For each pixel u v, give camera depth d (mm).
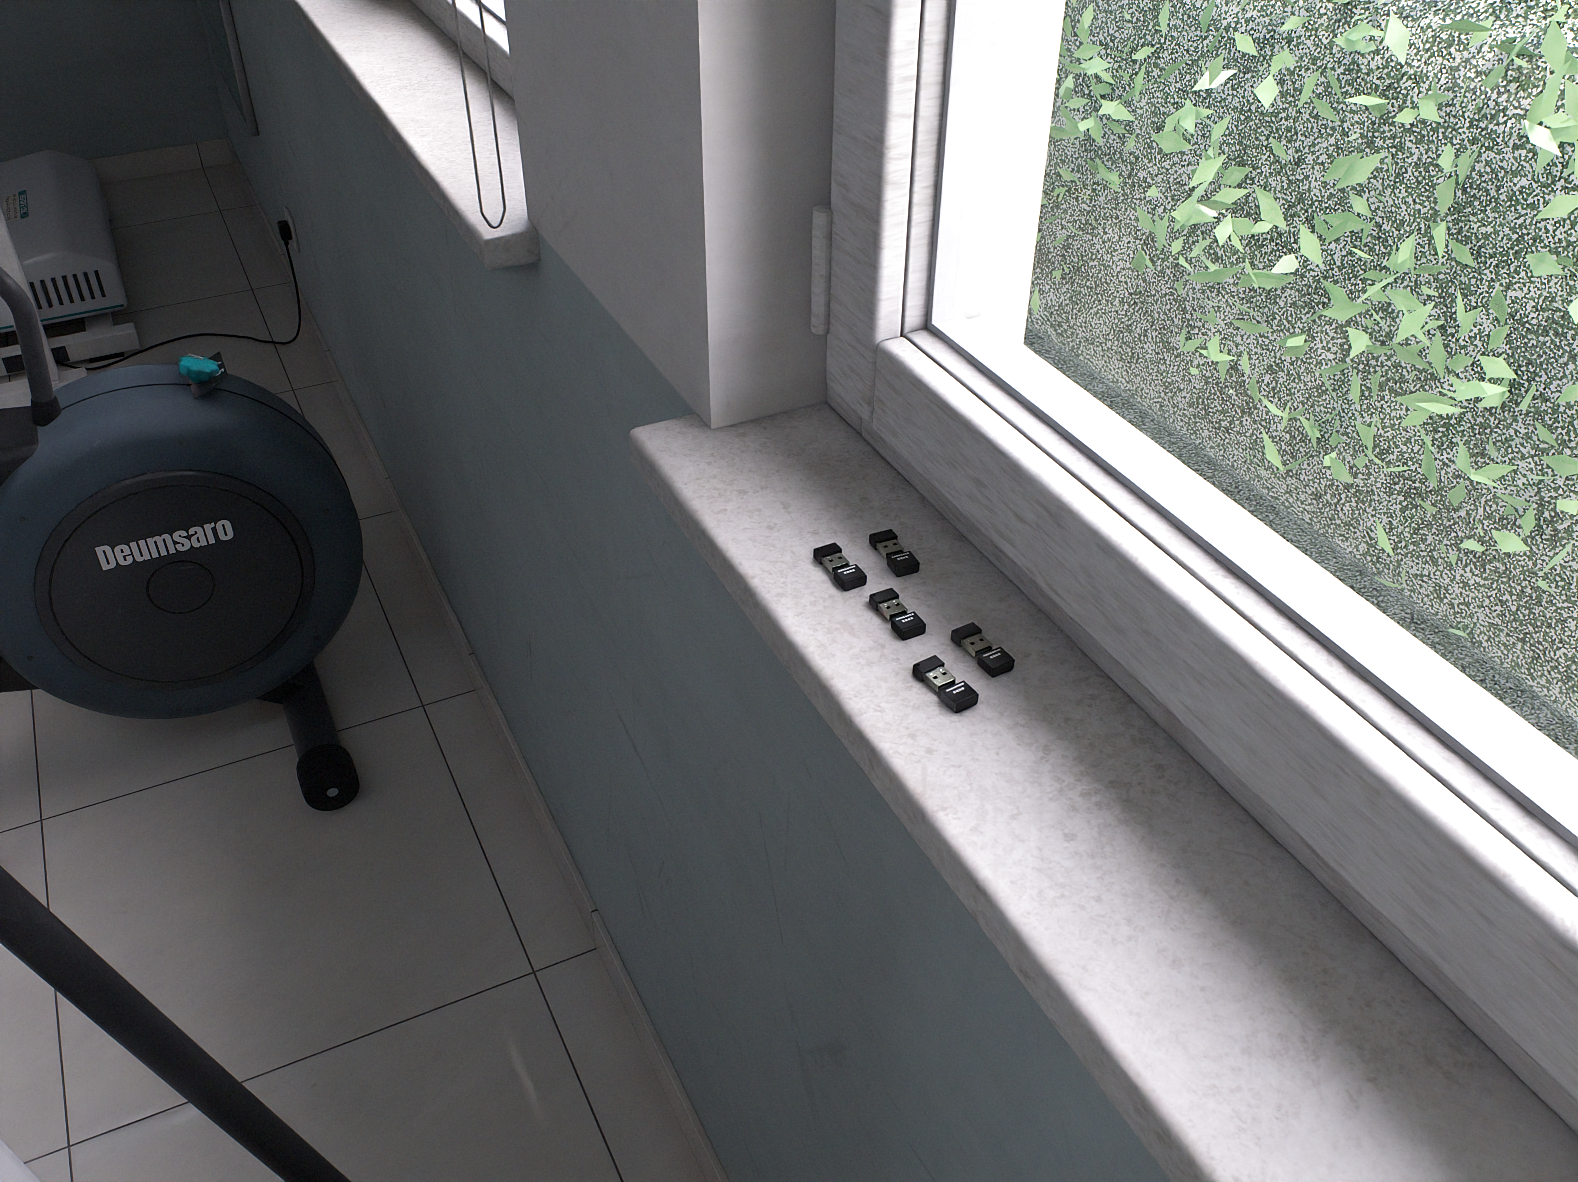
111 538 1846
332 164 2227
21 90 3899
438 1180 1607
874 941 884
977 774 650
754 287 855
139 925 1901
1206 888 595
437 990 1821
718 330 860
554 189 1084
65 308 3205
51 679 1934
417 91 1464
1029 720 680
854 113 740
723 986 1298
